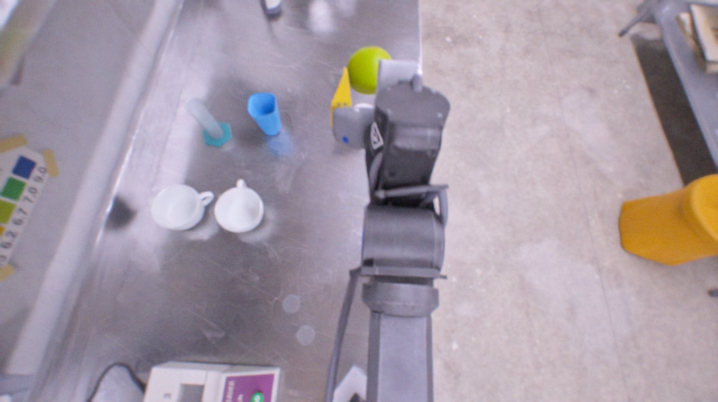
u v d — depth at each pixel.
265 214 0.689
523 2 2.222
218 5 0.921
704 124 1.563
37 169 0.467
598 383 1.355
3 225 0.426
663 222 1.381
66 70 0.508
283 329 0.605
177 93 0.782
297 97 0.807
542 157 1.761
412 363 0.184
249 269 0.645
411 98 0.223
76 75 0.527
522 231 1.599
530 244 1.575
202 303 0.618
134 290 0.624
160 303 0.616
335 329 0.607
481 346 1.397
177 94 0.782
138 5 0.663
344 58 0.859
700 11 1.752
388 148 0.202
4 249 0.428
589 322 1.446
